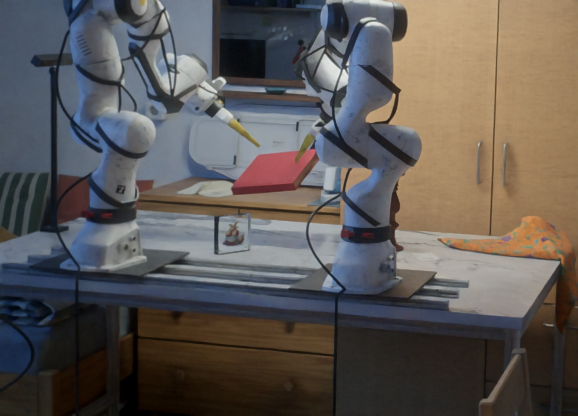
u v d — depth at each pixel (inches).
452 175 151.44
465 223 151.75
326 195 161.44
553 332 150.91
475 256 135.01
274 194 169.07
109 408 158.26
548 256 134.18
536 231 140.72
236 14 179.03
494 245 138.45
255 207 162.35
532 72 148.04
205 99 135.59
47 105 187.35
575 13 146.23
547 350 151.30
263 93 177.19
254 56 179.14
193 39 181.32
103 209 119.98
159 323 167.25
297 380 163.95
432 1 149.65
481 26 148.73
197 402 167.33
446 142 151.16
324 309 113.09
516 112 148.96
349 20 116.40
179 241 137.61
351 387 157.15
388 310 111.82
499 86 149.05
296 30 177.40
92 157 186.72
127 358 168.25
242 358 165.26
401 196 153.08
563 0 146.36
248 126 179.17
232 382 165.94
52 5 185.42
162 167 184.51
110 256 118.39
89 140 120.50
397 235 145.55
